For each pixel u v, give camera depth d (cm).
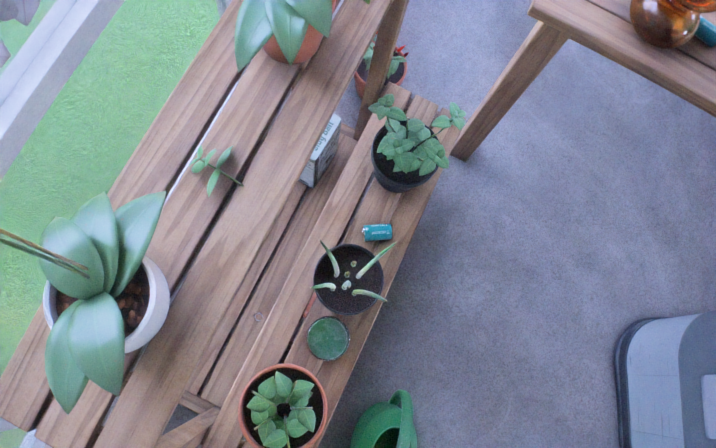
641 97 174.9
